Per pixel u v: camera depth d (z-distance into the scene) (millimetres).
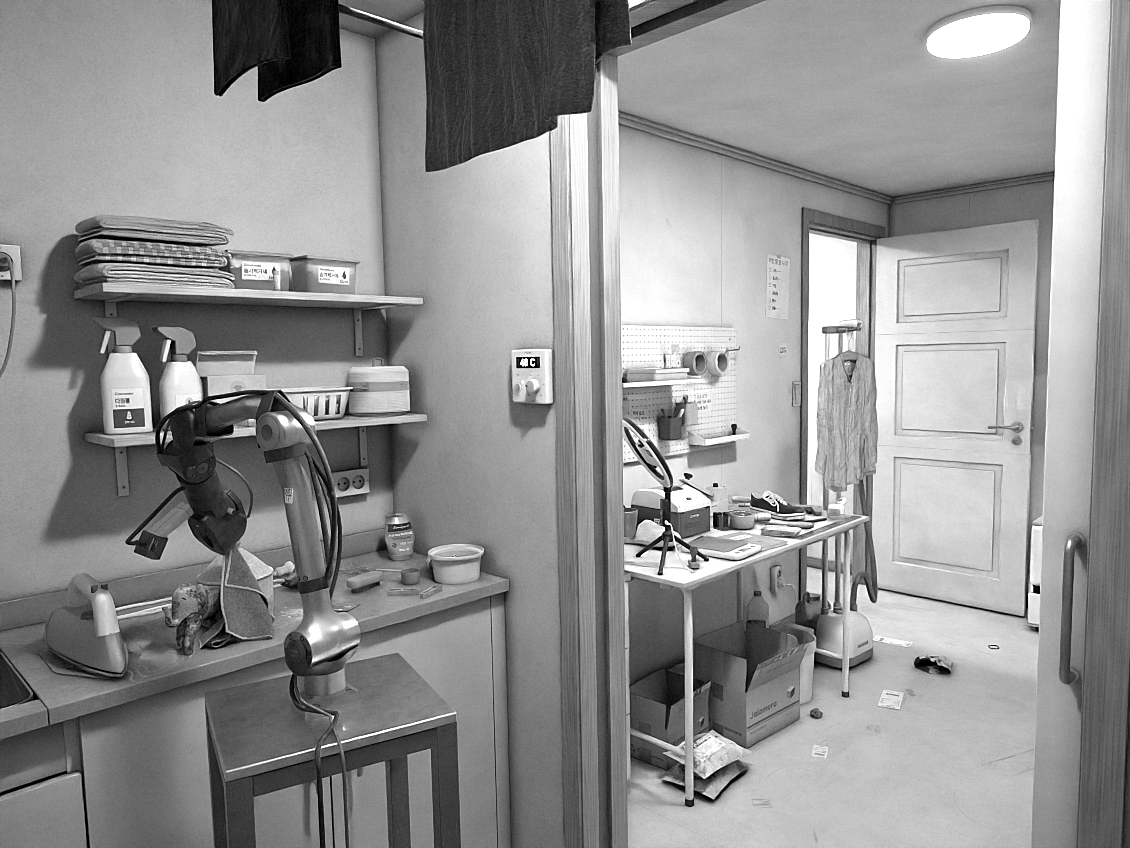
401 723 1209
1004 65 2482
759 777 2604
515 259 1840
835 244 4863
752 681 2762
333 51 764
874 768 2646
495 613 1943
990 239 4064
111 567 1780
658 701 2913
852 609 3603
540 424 1823
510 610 1953
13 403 1635
